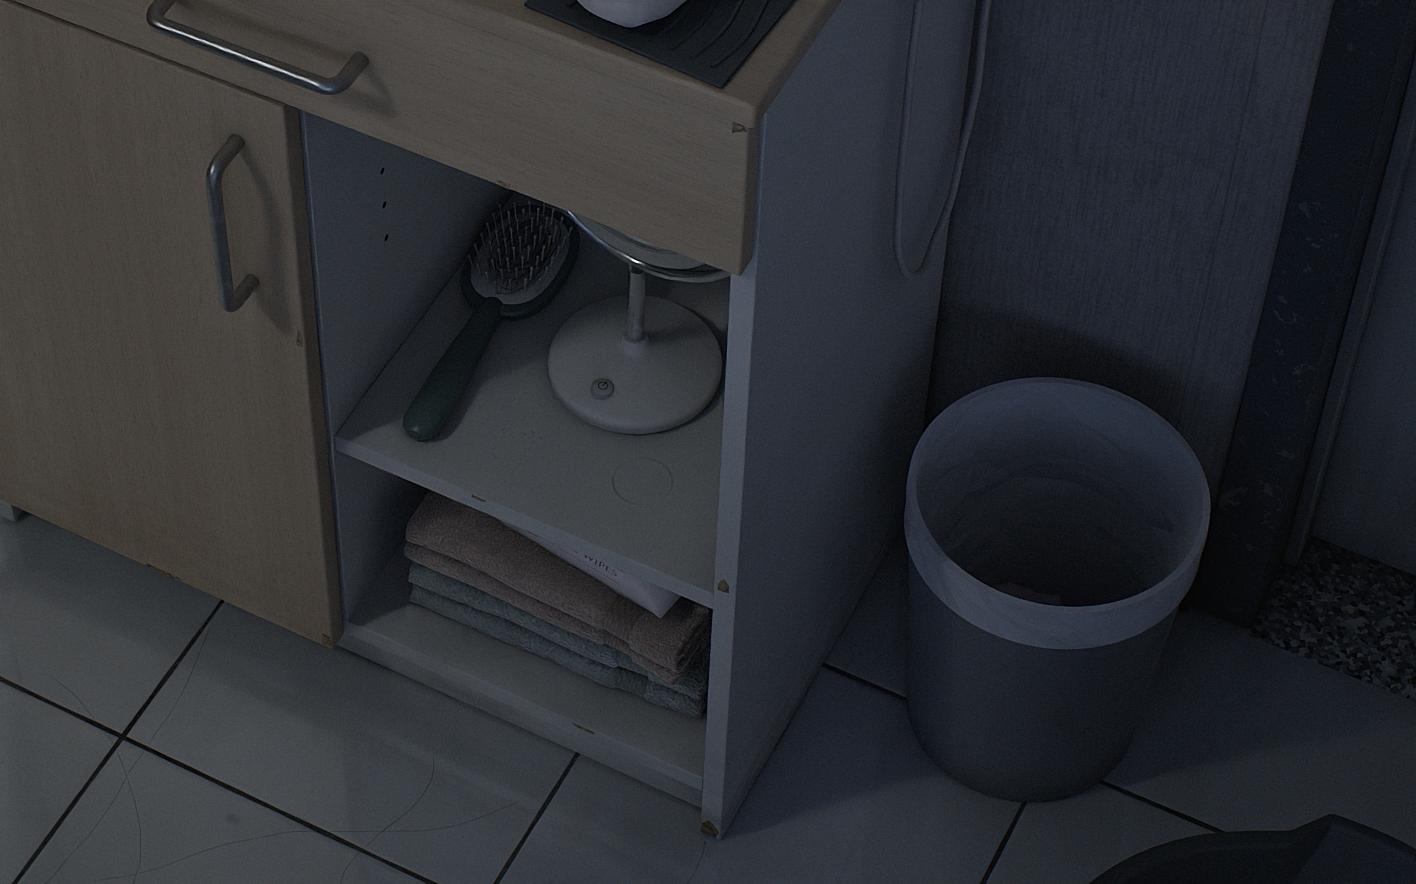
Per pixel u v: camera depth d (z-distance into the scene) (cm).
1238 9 201.9
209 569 237.9
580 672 231.2
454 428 221.3
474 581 231.0
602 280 229.7
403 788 234.8
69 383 230.5
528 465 218.8
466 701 238.9
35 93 208.4
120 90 203.3
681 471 217.8
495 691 232.4
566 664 231.5
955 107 215.6
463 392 223.4
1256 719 235.1
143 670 243.0
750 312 188.8
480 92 185.2
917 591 222.8
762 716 228.0
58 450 237.7
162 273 214.8
